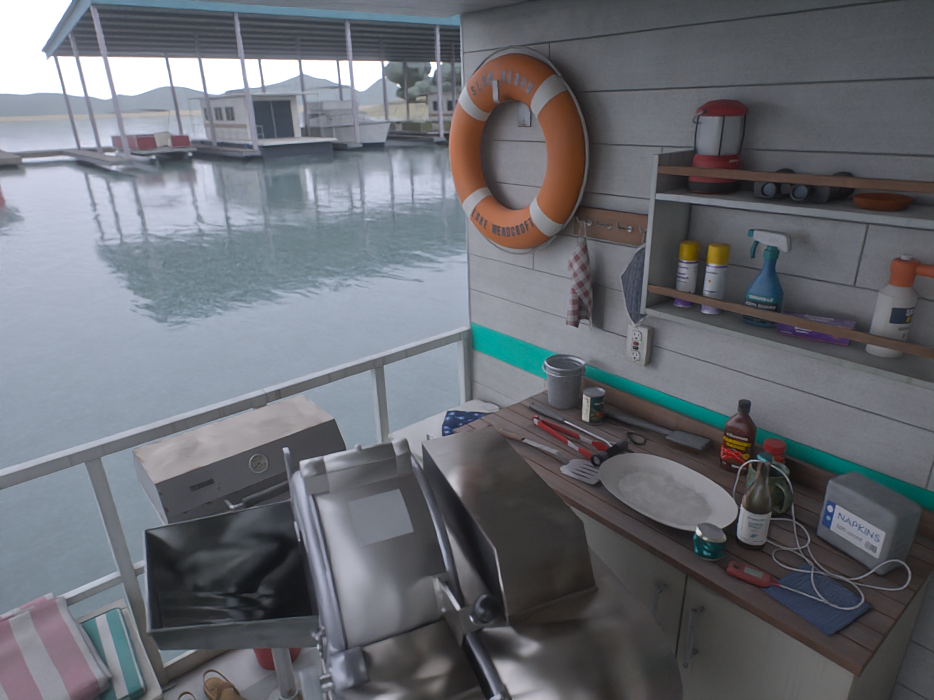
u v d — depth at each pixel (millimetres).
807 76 1344
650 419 1908
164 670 2078
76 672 1549
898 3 1190
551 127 1795
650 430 1863
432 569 1038
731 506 1467
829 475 1519
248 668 2156
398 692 906
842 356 1294
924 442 1359
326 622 980
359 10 1944
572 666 936
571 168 1800
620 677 940
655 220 1547
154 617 1017
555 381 1973
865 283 1365
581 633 984
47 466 1672
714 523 1422
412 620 1020
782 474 1476
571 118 1763
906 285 1231
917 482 1391
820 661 1171
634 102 1685
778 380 1580
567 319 1974
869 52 1247
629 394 1959
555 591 1043
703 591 1347
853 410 1457
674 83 1583
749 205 1344
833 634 1145
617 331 1947
